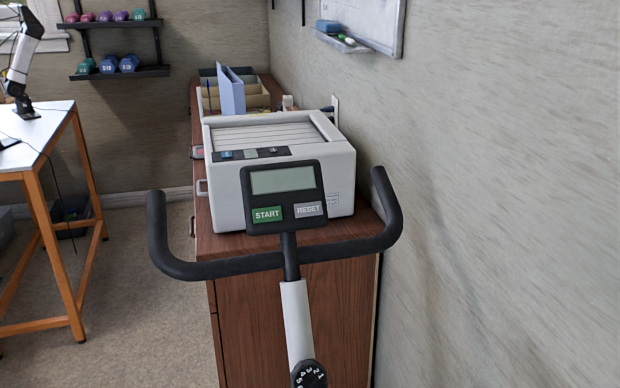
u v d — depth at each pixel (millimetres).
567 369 581
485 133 695
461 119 755
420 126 900
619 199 479
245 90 2228
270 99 2192
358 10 1137
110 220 2699
